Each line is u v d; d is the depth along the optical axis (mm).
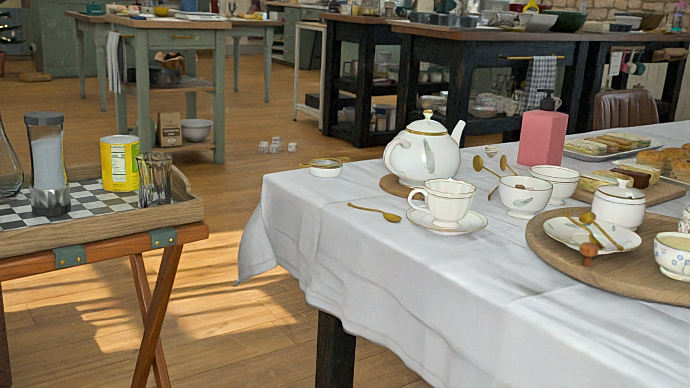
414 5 8137
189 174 3970
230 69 8920
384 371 2024
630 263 890
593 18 6130
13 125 4974
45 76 7055
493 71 5411
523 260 983
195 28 4182
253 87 7471
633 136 1795
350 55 8210
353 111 5324
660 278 846
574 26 3903
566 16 3864
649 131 2049
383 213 1121
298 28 5490
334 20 4931
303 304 2423
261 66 9442
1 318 1627
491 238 1066
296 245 1298
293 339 2178
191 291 2475
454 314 927
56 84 6922
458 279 908
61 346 2061
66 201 1170
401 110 3914
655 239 860
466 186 1107
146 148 3920
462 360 920
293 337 2191
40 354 2011
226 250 2873
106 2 7402
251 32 6252
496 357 865
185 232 1182
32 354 2009
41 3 7039
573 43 3972
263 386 1914
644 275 853
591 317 814
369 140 4896
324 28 5126
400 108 3920
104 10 7424
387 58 5287
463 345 916
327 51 5041
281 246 1367
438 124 1267
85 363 1978
